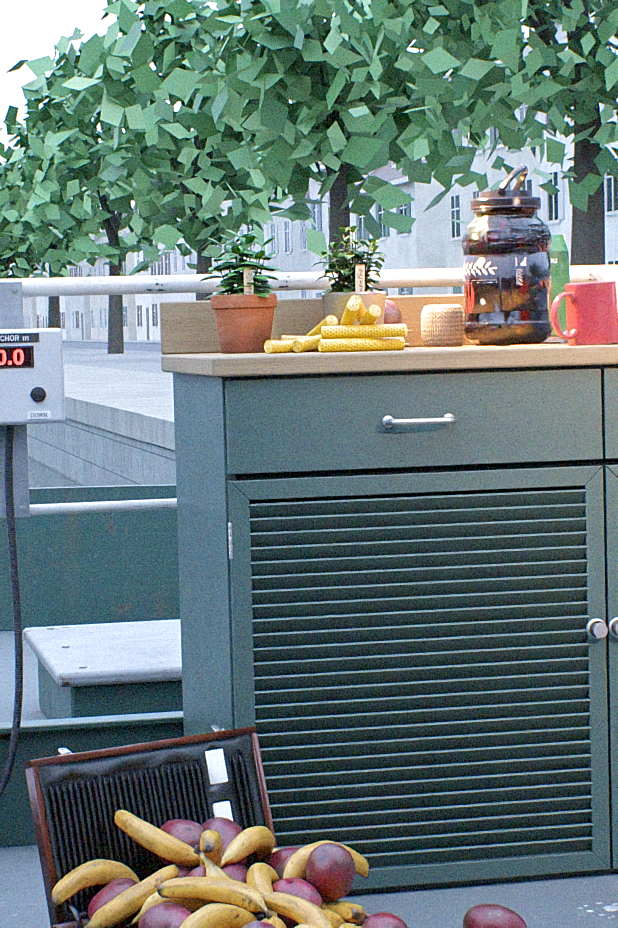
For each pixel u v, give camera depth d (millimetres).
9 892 3609
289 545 3478
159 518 6729
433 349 3591
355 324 3781
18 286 3860
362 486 3482
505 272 3711
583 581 3574
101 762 3259
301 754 3494
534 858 3576
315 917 3018
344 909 3123
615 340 3586
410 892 3540
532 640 3562
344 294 3774
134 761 3290
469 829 3563
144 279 3912
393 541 3498
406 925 3040
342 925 3033
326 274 3800
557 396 3541
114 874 3194
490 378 3516
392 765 3531
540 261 3730
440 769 3537
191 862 3181
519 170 3736
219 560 3528
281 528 3470
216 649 3586
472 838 3557
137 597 6754
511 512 3539
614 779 3597
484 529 3534
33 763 3194
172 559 6732
